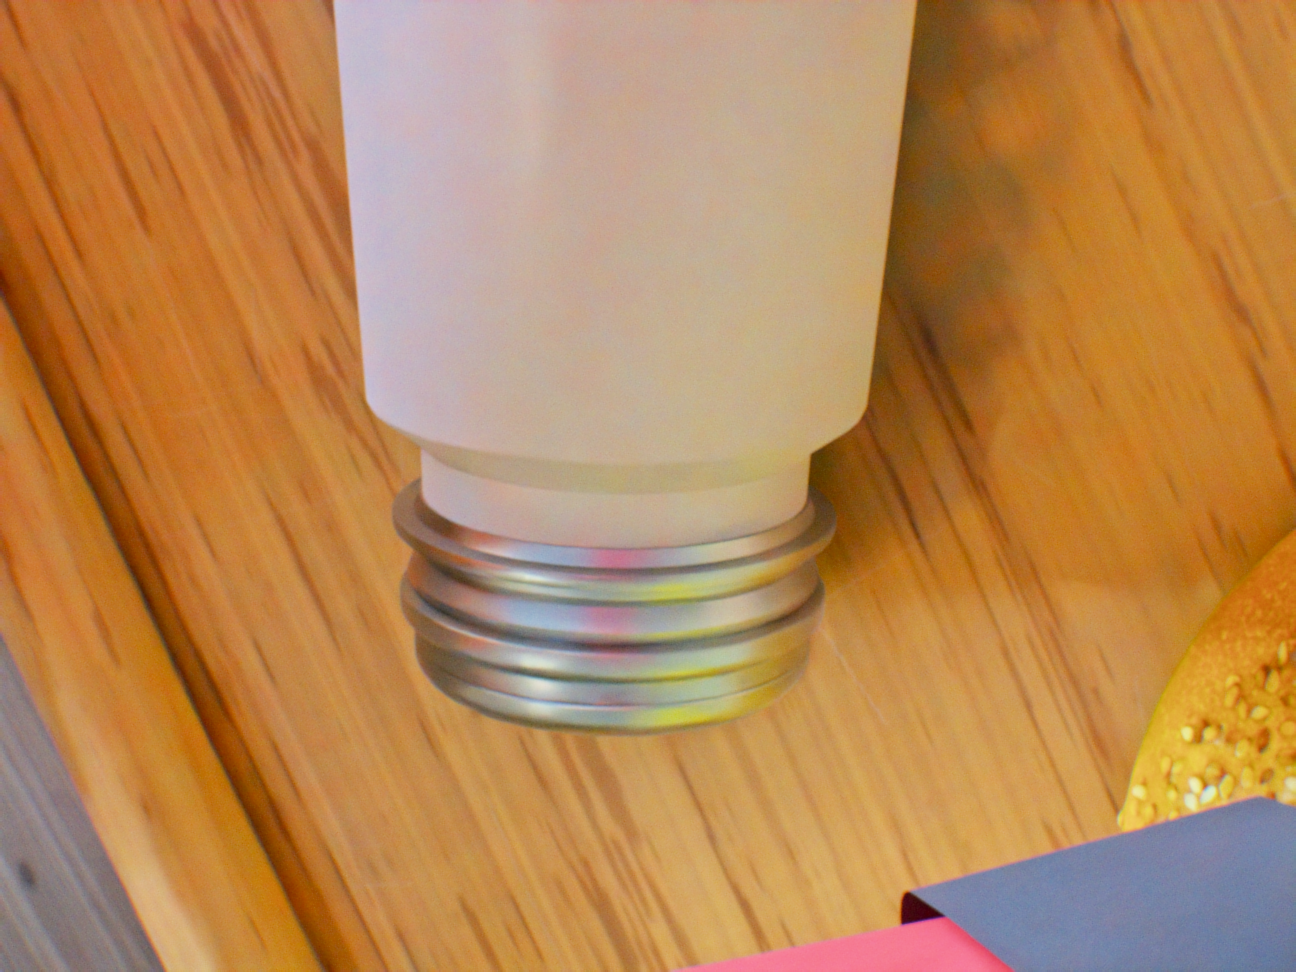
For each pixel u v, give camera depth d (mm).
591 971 271
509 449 215
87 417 271
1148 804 235
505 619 224
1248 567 249
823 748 261
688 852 266
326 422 265
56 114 265
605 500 219
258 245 263
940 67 245
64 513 263
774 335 214
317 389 265
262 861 270
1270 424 246
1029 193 246
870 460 254
